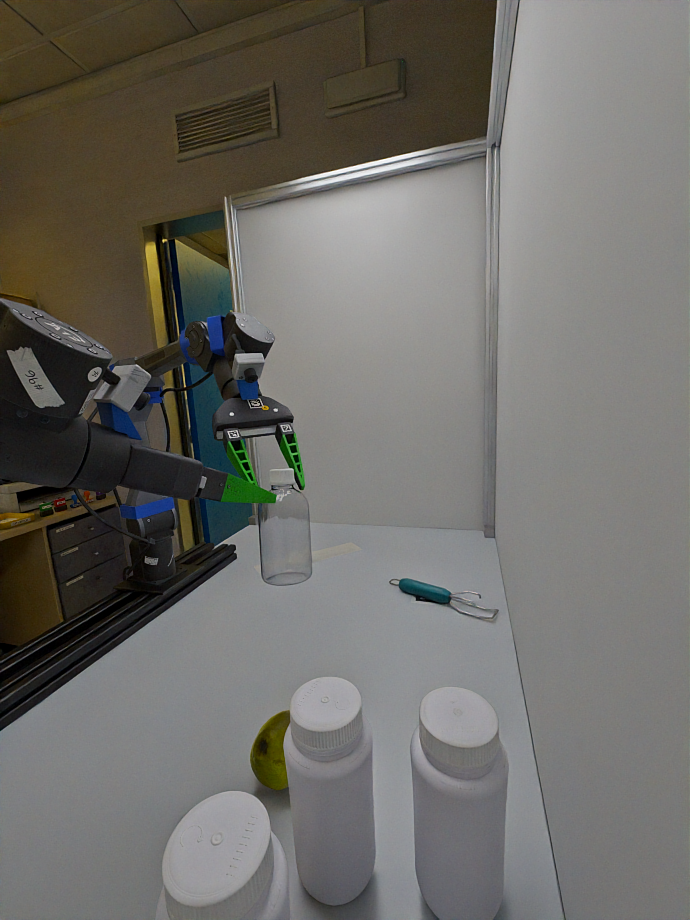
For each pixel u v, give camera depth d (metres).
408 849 0.357
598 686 0.231
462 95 1.446
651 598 0.165
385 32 1.475
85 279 2.030
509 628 0.679
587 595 0.253
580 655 0.268
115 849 0.370
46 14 1.531
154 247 1.958
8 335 0.227
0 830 0.392
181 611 0.792
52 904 0.330
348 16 1.498
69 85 1.820
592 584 0.243
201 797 0.415
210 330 0.562
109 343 2.062
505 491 0.801
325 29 1.527
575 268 0.283
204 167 1.755
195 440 2.220
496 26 0.637
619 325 0.200
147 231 1.914
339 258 1.135
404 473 1.195
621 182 0.198
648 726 0.167
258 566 0.987
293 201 1.143
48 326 0.245
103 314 2.039
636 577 0.180
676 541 0.145
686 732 0.138
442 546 1.053
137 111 1.791
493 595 0.790
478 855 0.278
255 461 1.305
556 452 0.342
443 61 1.443
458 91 1.447
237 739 0.484
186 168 1.778
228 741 0.482
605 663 0.219
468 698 0.309
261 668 0.611
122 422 0.310
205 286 2.293
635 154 0.181
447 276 1.061
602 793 0.223
